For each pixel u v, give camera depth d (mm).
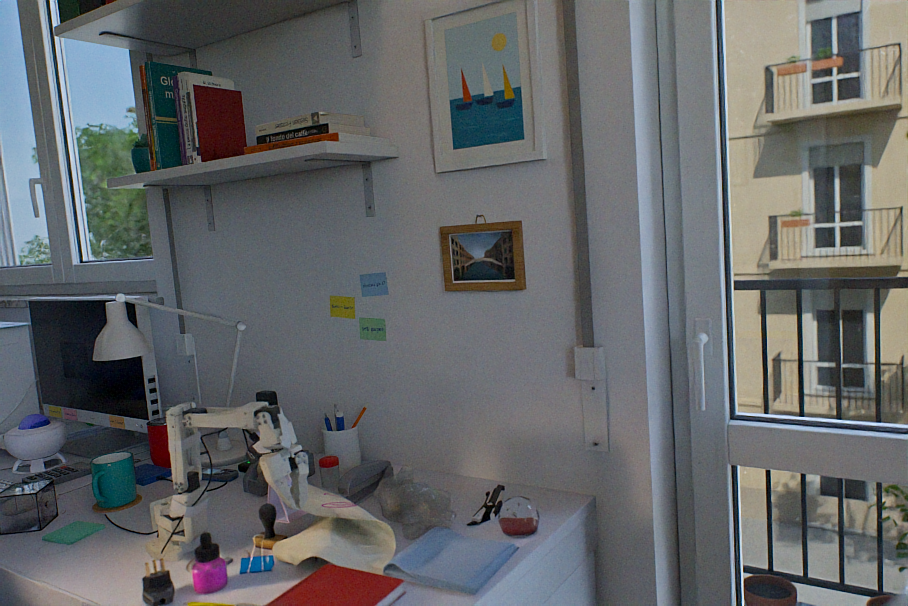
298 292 1727
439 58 1417
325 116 1386
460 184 1436
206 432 1998
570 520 1267
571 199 1310
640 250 1251
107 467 1462
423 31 1437
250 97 1731
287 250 1729
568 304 1340
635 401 1293
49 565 1233
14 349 2226
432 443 1562
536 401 1405
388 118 1513
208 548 1099
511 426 1444
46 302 2005
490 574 1068
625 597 1354
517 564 1110
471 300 1458
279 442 1159
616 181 1259
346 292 1642
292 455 1178
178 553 1211
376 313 1601
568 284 1335
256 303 1815
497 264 1405
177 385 2043
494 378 1452
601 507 1357
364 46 1523
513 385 1429
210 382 1959
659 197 1336
